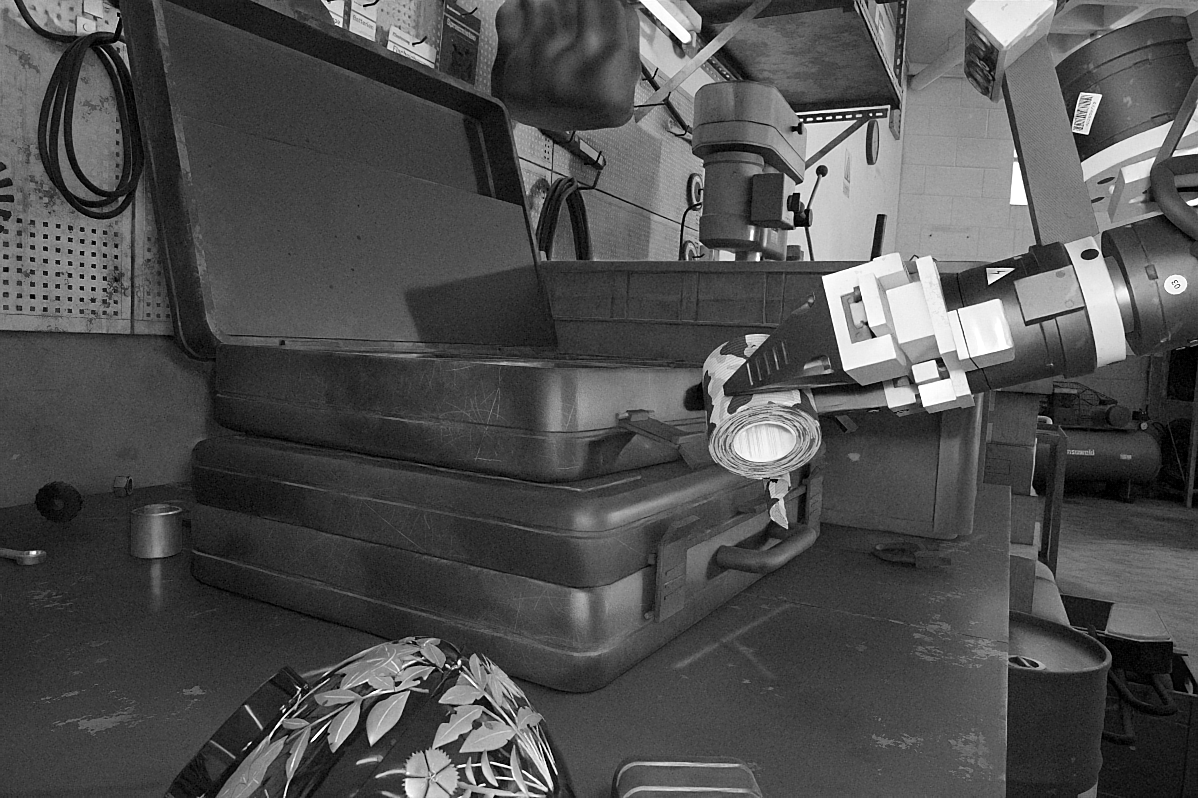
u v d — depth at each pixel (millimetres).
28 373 927
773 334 359
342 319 803
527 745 221
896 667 558
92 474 1001
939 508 940
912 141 7040
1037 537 2407
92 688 466
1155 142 328
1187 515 6324
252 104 830
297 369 614
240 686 478
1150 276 331
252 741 217
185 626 567
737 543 670
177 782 214
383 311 850
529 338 1049
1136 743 2075
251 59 842
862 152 5404
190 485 1053
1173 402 6895
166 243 705
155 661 507
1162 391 7033
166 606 605
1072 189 352
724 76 2883
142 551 711
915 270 941
